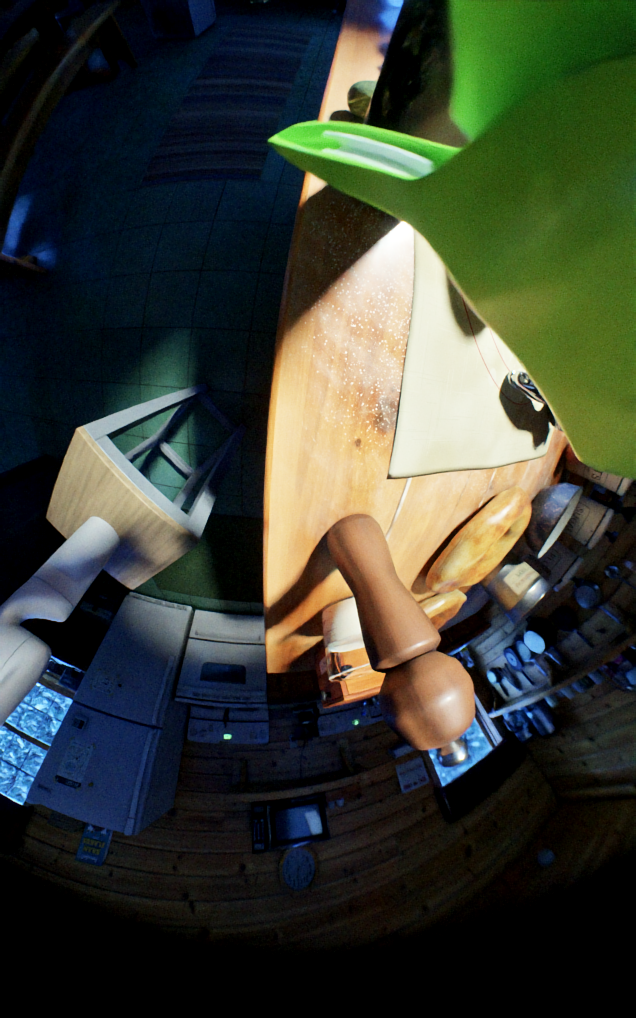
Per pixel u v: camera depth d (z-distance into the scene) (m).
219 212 0.750
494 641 0.992
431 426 0.169
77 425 0.864
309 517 0.173
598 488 0.554
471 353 0.159
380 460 0.169
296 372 0.142
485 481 0.209
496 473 0.211
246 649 1.102
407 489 0.183
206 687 0.686
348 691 0.148
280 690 0.785
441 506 0.201
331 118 0.084
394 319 0.143
